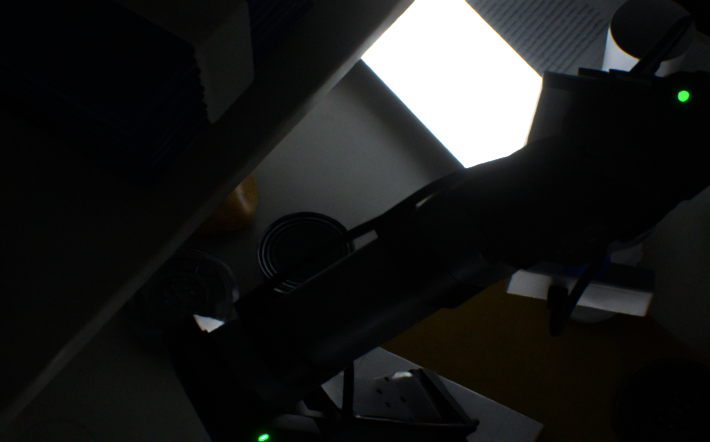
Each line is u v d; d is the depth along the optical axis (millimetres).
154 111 909
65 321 935
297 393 982
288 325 966
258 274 1489
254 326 970
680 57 1459
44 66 895
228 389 969
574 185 916
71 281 945
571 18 1610
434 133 1496
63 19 910
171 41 906
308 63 1010
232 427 961
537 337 1462
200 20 912
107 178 975
